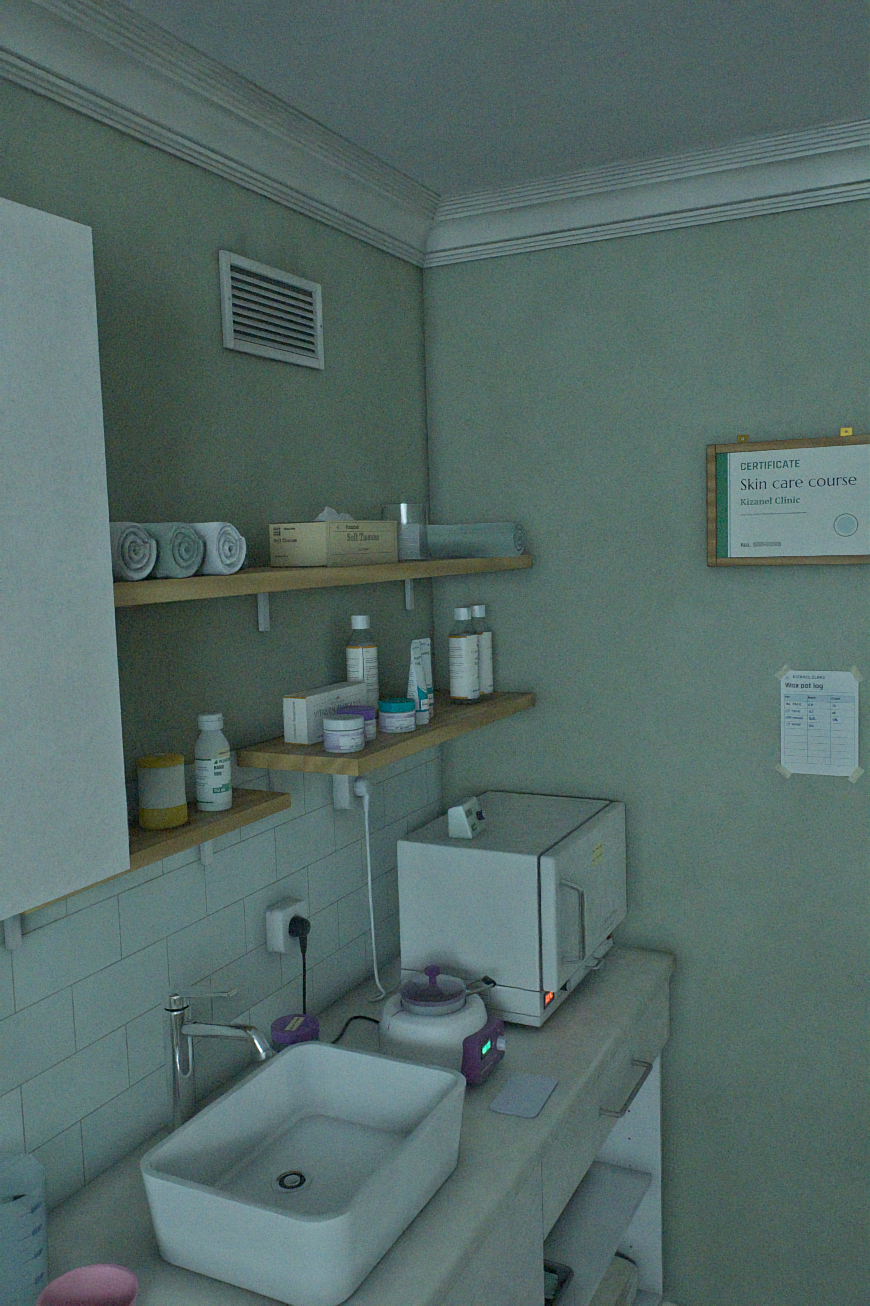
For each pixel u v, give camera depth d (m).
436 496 2.511
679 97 1.842
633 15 1.546
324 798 2.118
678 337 2.230
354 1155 1.581
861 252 2.062
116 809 1.169
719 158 2.084
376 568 1.801
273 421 1.964
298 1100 1.700
